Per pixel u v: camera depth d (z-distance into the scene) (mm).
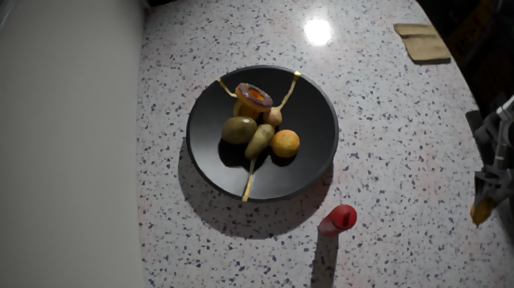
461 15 1705
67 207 433
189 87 905
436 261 632
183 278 668
